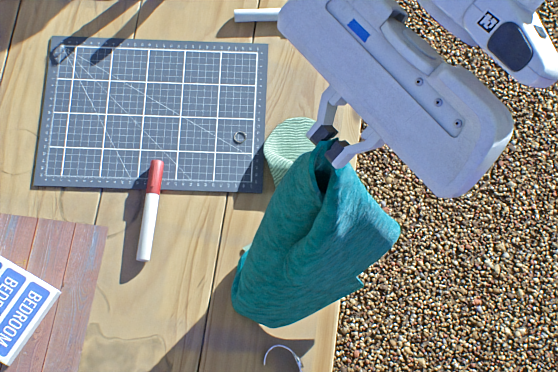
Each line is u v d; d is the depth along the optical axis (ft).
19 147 3.960
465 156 2.083
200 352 3.676
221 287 3.754
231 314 3.718
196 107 4.006
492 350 6.165
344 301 6.267
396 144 2.173
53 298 3.696
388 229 3.067
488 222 6.453
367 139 2.235
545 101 6.751
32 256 3.798
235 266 3.783
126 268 3.783
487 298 6.255
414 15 6.971
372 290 6.299
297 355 3.663
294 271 2.809
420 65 2.105
